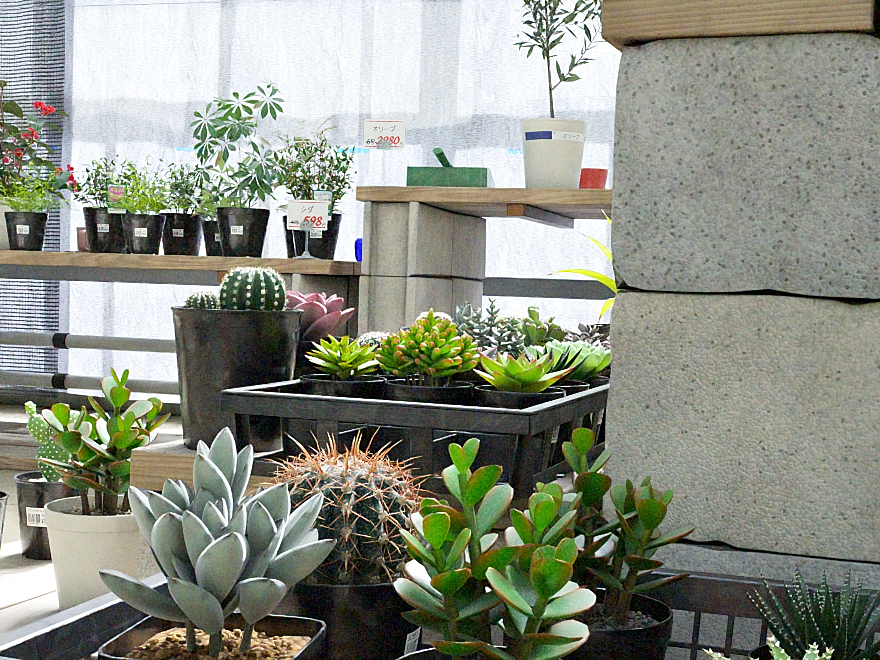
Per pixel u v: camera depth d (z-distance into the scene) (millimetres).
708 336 964
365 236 3265
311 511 707
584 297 4018
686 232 964
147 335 4573
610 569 819
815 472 939
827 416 935
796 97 933
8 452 3663
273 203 4430
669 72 966
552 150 3306
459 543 642
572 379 1182
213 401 1126
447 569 643
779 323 945
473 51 4224
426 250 3338
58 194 3990
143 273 4418
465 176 3440
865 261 918
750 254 948
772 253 942
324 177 3691
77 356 4664
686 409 972
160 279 4401
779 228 940
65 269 4497
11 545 1600
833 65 923
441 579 625
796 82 932
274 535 691
